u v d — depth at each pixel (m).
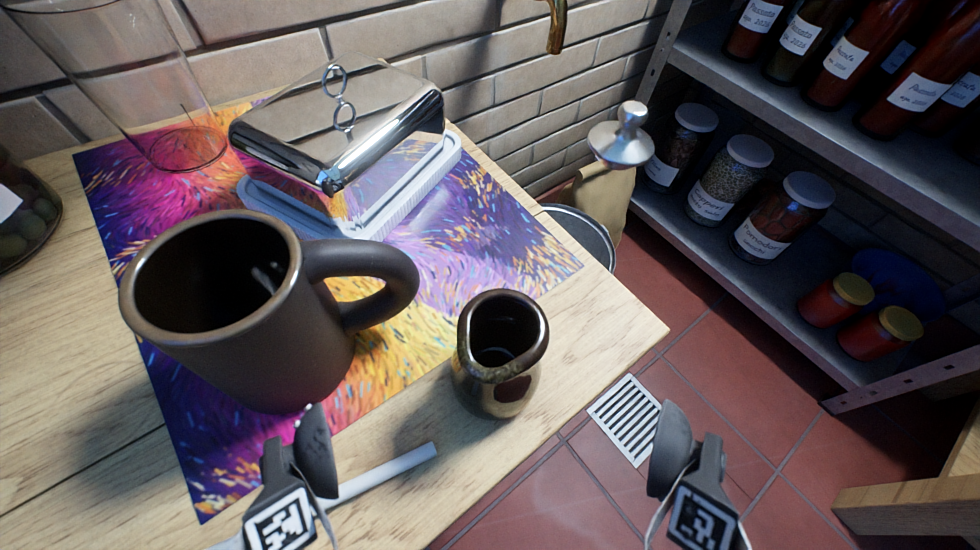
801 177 0.865
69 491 0.229
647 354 0.969
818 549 0.771
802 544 0.774
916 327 0.788
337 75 0.338
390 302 0.263
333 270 0.210
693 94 1.174
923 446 0.904
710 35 0.841
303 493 0.135
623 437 0.868
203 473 0.239
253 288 0.263
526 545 0.734
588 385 0.291
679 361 0.966
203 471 0.239
